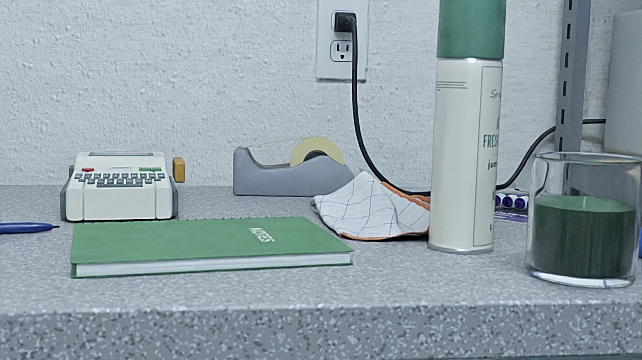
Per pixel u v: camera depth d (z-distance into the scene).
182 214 0.790
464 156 0.628
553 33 1.064
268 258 0.573
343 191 0.827
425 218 0.740
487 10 0.613
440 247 0.647
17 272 0.547
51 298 0.486
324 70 1.021
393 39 1.034
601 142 1.096
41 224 0.679
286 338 0.487
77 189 0.726
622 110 0.991
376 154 1.053
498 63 0.627
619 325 0.518
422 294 0.516
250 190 0.920
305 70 1.023
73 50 0.978
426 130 1.058
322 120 1.036
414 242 0.681
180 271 0.554
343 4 1.013
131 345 0.473
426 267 0.591
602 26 1.073
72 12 0.972
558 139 1.050
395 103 1.046
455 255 0.635
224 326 0.480
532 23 1.058
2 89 0.973
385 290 0.524
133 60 0.990
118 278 0.537
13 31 0.965
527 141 1.081
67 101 0.986
